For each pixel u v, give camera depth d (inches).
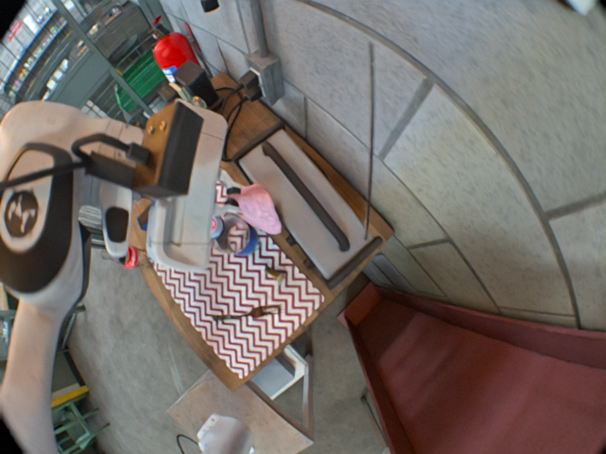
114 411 40.74
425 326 27.36
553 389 5.37
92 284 49.36
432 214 13.75
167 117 4.69
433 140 9.26
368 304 50.70
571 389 3.81
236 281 18.91
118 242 5.45
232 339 18.00
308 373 37.17
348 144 16.32
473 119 6.59
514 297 10.35
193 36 20.55
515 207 7.13
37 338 2.47
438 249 16.06
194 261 8.60
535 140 4.48
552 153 4.04
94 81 16.99
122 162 5.18
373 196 19.49
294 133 21.54
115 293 49.51
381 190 17.47
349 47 8.59
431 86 7.15
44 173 2.19
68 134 3.29
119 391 43.10
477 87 5.33
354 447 43.88
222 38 16.46
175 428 42.64
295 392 47.21
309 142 21.99
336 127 15.76
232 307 18.51
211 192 9.40
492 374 11.96
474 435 8.55
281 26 10.28
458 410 12.02
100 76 17.42
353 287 52.10
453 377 15.81
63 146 3.17
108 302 48.81
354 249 13.80
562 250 5.30
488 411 9.36
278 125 14.85
